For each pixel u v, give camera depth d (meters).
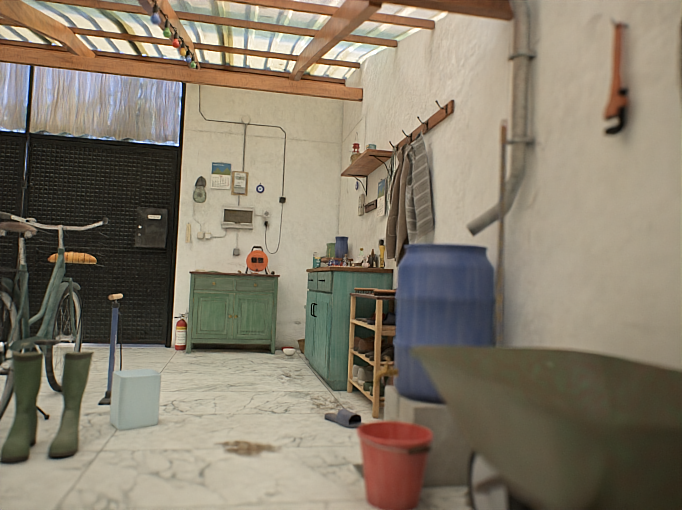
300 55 4.726
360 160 4.116
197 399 3.263
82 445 2.323
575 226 1.793
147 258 5.532
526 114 2.067
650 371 1.378
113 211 5.491
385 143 4.178
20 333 2.620
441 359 1.548
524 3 2.082
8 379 2.562
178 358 4.844
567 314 1.811
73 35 4.700
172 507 1.737
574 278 1.784
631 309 1.525
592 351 1.678
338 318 3.705
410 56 3.663
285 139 5.823
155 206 5.568
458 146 2.781
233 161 5.720
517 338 2.115
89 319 5.393
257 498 1.832
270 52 5.041
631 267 1.533
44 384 3.534
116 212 5.496
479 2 2.188
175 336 5.392
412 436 1.954
